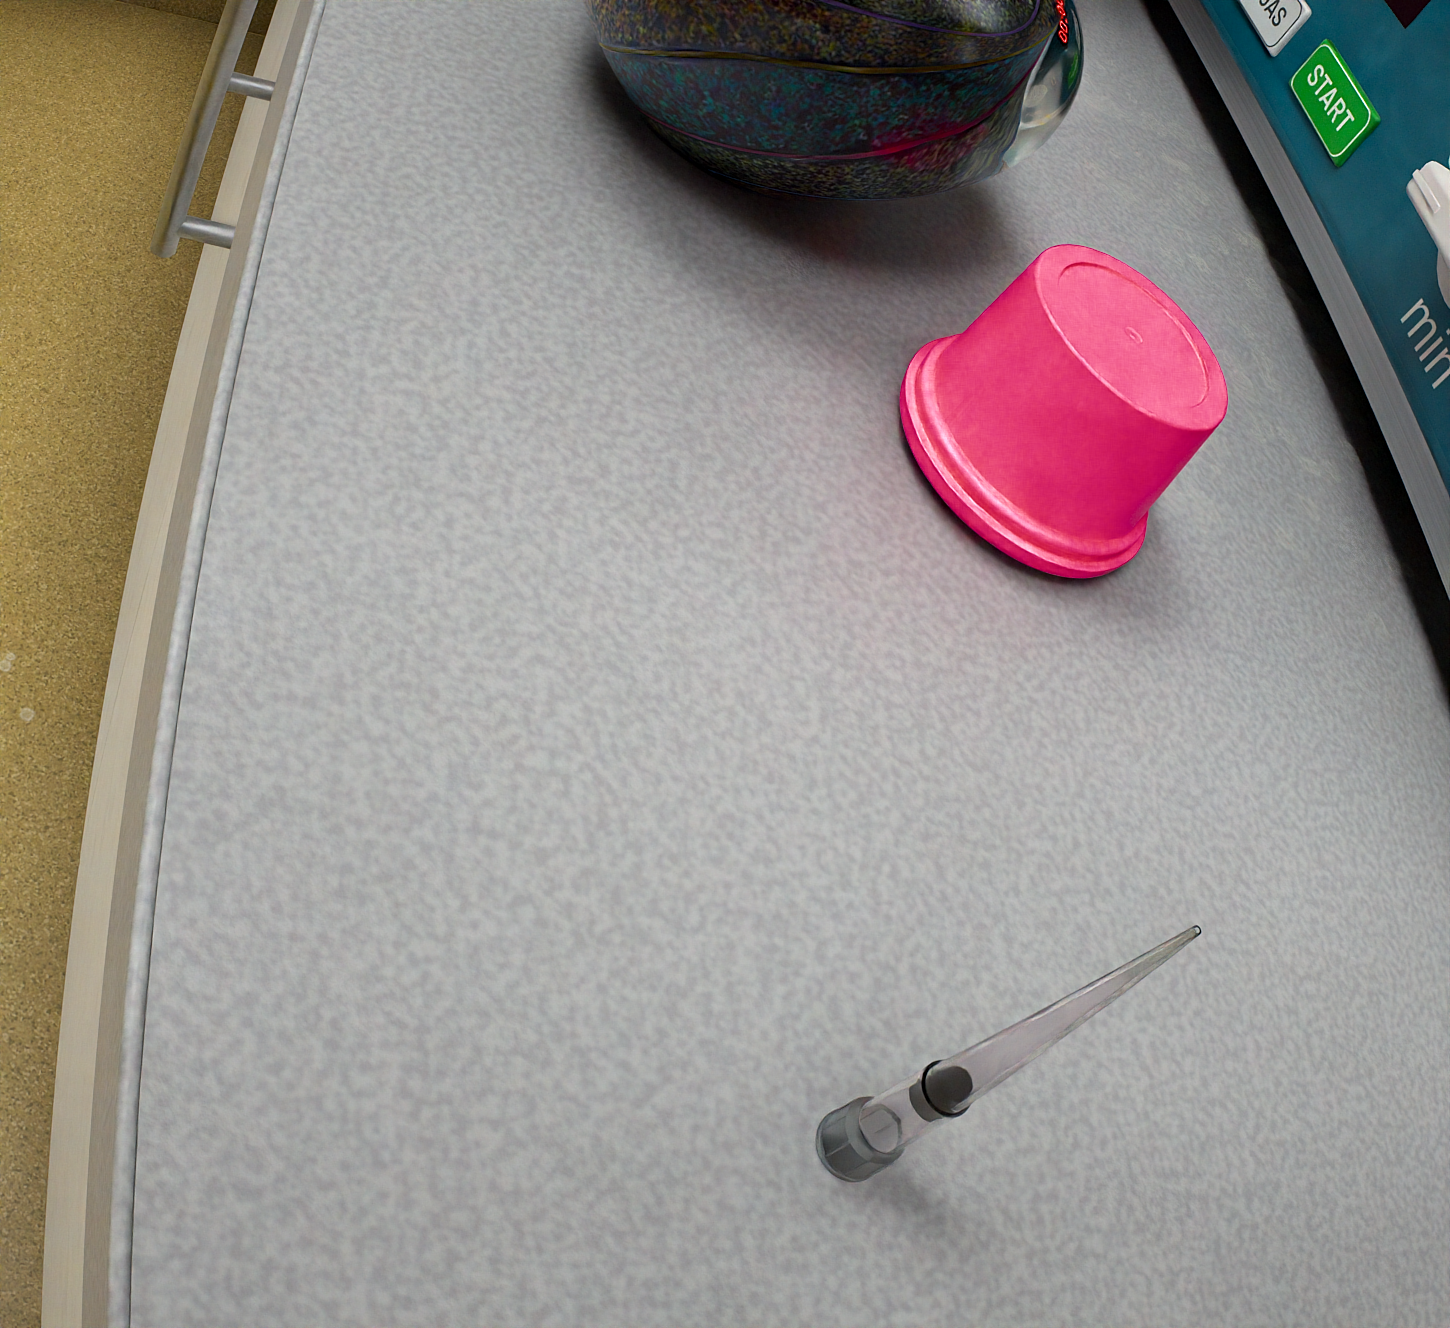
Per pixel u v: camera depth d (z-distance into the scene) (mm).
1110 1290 152
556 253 199
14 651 1104
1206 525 238
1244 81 312
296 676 147
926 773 180
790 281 219
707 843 160
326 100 195
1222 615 226
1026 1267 149
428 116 203
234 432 159
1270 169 302
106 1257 112
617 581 173
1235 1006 183
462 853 146
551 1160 133
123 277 1347
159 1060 121
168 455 785
